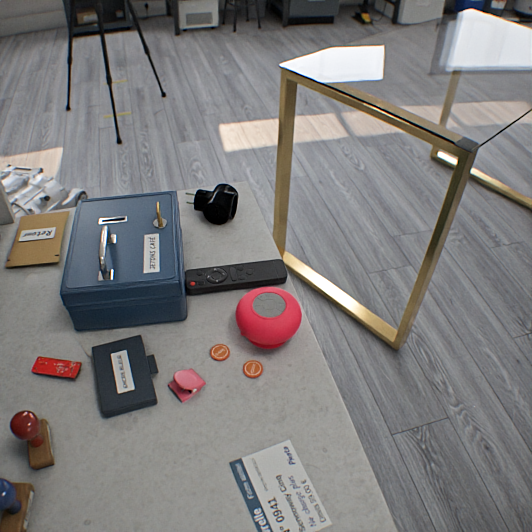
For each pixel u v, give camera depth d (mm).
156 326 642
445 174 2264
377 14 4254
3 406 546
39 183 1754
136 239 650
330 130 2539
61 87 2947
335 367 1471
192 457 512
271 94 2852
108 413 535
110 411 534
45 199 1707
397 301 1669
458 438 1296
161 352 612
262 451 519
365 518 465
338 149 2398
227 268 699
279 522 463
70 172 2223
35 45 3584
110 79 2243
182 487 487
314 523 462
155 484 488
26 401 553
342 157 2343
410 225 1974
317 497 482
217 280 681
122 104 2746
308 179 2197
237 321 603
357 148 2411
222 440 528
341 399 567
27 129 2542
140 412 550
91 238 651
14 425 459
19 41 3683
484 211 2060
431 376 1447
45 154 2345
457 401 1382
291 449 521
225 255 744
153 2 4000
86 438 523
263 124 2571
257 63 3221
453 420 1337
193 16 3641
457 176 1039
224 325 646
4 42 3687
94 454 510
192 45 3484
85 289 583
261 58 3293
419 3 3873
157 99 2791
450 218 1134
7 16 3753
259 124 2570
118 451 514
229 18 4009
